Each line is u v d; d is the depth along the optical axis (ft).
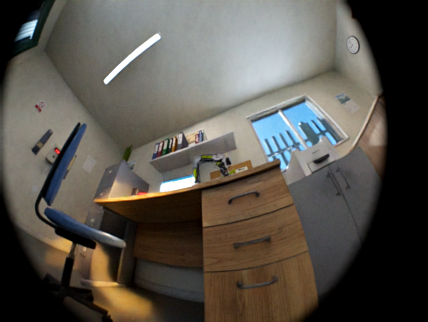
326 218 1.281
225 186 1.804
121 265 2.785
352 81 3.254
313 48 4.139
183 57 5.293
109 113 7.224
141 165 7.624
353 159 1.382
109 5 3.412
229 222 1.441
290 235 0.971
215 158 3.586
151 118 7.562
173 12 3.989
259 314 0.577
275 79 5.689
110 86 6.038
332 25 2.932
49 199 0.919
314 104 4.331
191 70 5.704
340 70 3.932
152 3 3.676
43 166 3.553
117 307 1.246
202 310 1.685
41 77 3.744
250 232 1.237
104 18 3.743
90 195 5.775
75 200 4.781
